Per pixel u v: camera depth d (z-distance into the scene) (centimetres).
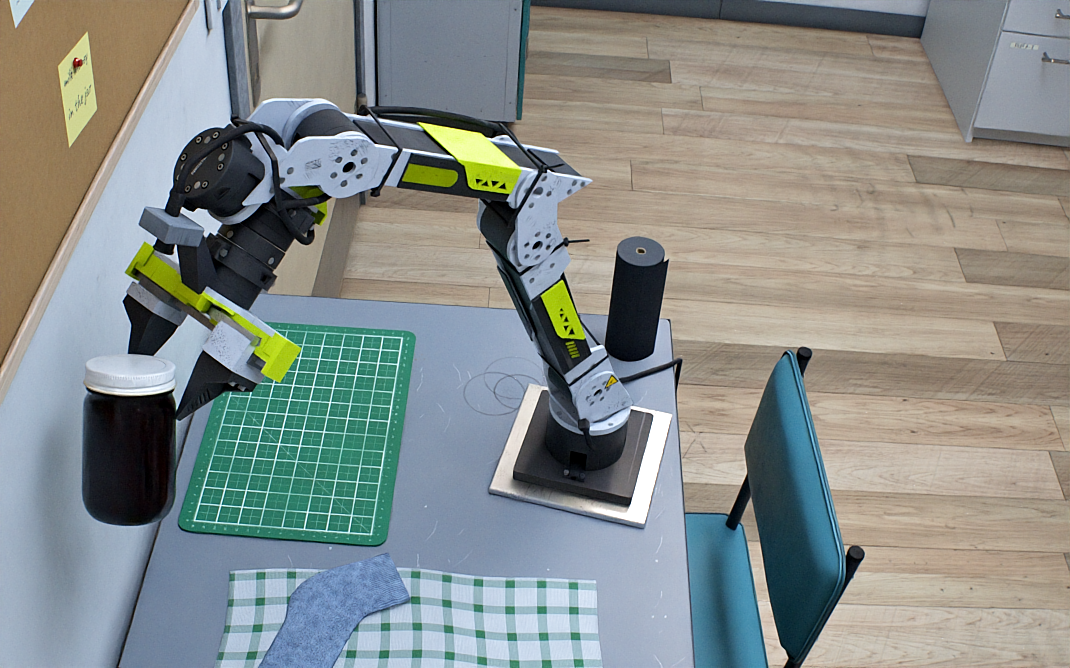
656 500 145.2
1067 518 241.6
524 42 309.6
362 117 103.9
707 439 254.2
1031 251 309.1
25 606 100.0
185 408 97.6
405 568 135.9
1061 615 223.3
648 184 321.0
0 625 94.6
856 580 228.4
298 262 225.0
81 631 114.7
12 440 96.1
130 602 130.8
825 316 285.2
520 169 109.6
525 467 144.8
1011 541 236.6
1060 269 304.1
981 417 262.6
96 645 119.4
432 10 304.2
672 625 132.0
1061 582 229.2
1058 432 260.2
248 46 170.9
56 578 107.4
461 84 318.2
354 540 138.1
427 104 322.5
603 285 289.5
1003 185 331.3
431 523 141.0
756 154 334.7
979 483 248.0
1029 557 233.7
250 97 175.3
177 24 130.0
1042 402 267.1
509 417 154.2
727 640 161.8
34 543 101.8
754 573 228.8
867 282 295.6
